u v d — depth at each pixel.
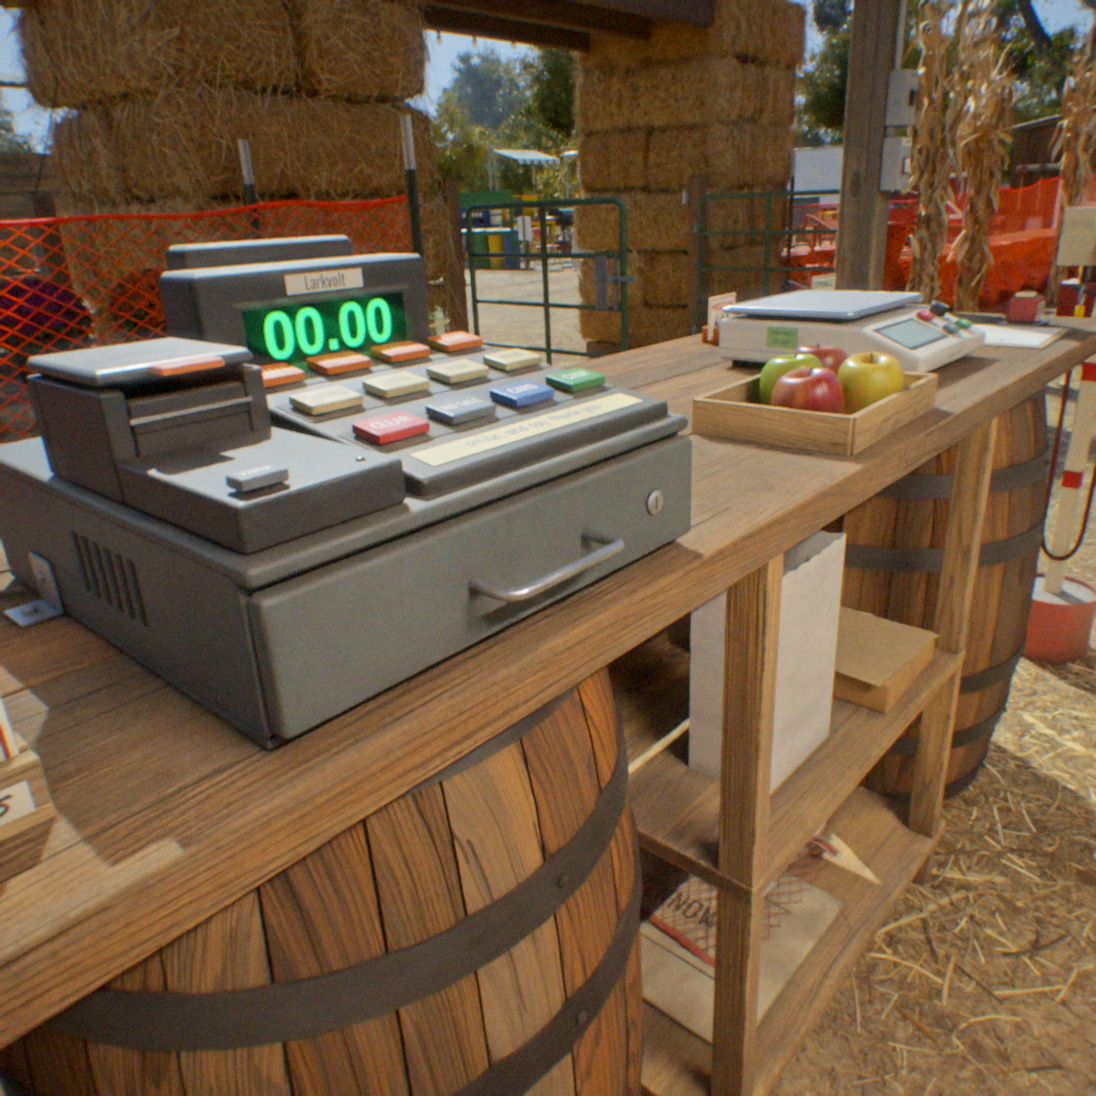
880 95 1.862
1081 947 1.412
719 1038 1.046
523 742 0.611
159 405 0.483
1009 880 1.555
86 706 0.479
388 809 0.545
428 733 0.460
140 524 0.457
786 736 1.076
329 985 0.547
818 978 1.259
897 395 0.943
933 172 5.921
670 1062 1.146
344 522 0.440
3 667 0.526
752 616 0.826
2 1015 0.321
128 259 3.728
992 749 1.919
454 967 0.583
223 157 3.343
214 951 0.531
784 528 0.734
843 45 39.354
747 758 0.883
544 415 0.581
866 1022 1.301
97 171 3.782
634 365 1.411
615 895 0.738
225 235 3.466
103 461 0.482
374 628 0.443
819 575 1.042
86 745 0.443
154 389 0.573
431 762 0.466
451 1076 0.603
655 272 6.455
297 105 3.574
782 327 1.271
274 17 3.430
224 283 0.619
